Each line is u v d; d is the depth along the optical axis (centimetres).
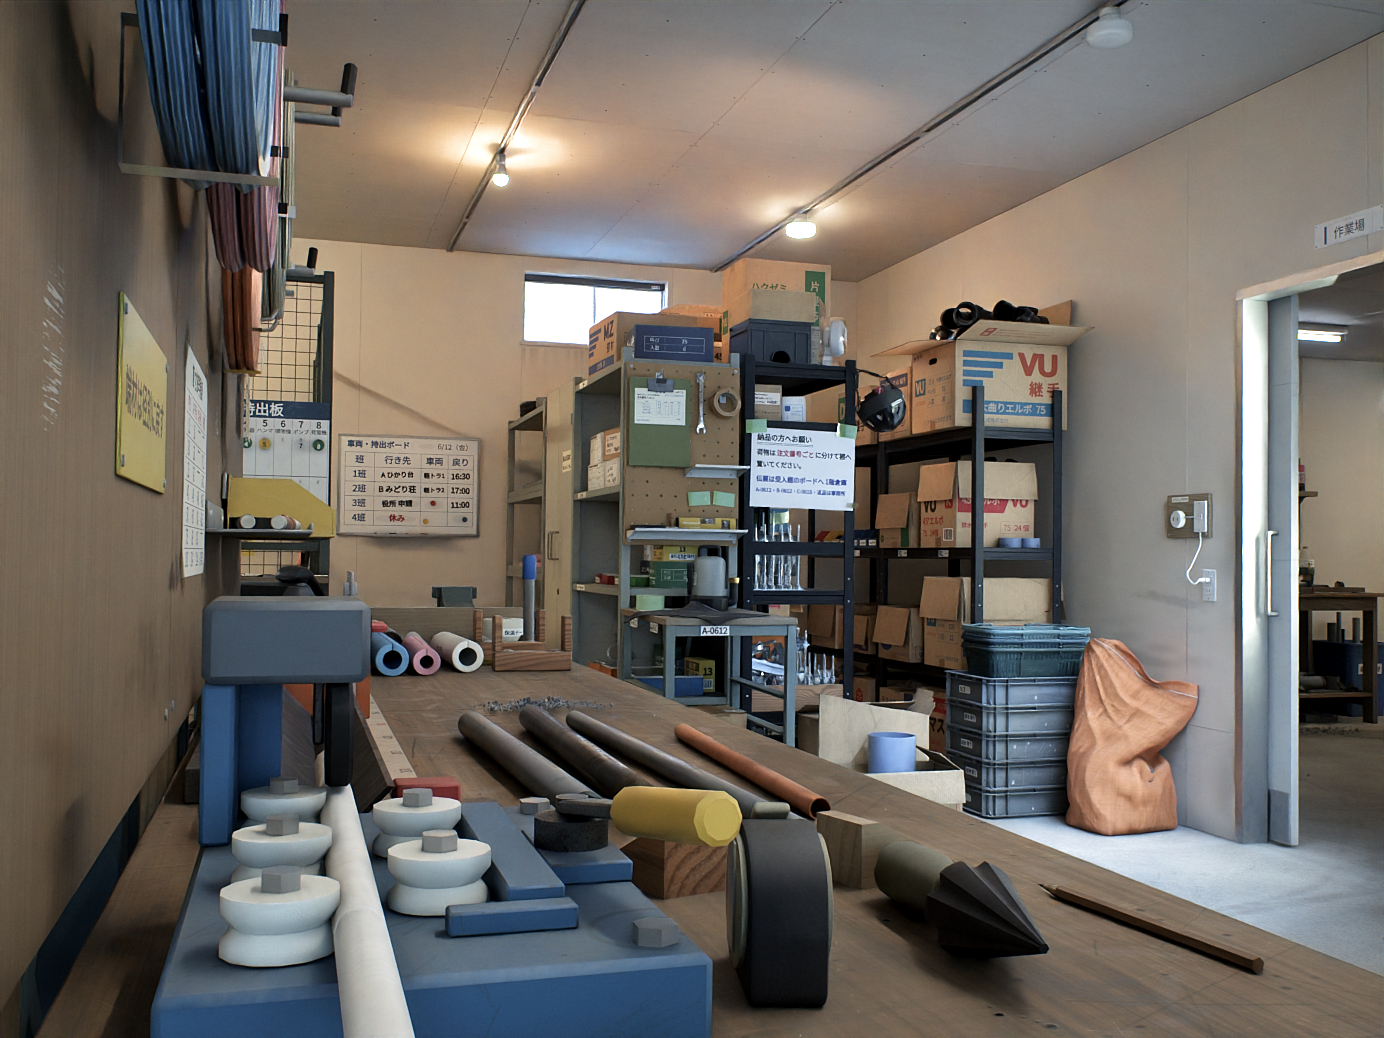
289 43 447.7
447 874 46.9
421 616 264.1
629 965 42.2
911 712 477.7
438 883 47.0
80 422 59.2
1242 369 486.6
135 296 78.7
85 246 59.7
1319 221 452.3
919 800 96.9
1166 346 530.5
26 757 48.4
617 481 505.2
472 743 123.5
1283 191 469.1
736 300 512.1
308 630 58.4
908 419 622.5
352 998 33.8
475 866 47.6
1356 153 437.0
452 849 48.3
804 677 501.8
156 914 64.3
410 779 86.1
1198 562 509.5
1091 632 576.6
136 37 76.8
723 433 483.1
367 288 734.9
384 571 734.7
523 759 99.7
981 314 593.9
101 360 65.3
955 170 585.3
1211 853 466.5
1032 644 534.3
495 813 59.5
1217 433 500.3
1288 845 481.1
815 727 468.7
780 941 51.6
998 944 54.4
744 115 515.5
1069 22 422.9
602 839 54.5
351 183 616.6
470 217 668.7
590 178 604.1
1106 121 517.8
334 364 728.8
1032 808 530.2
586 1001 41.6
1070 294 597.0
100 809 67.9
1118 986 55.0
